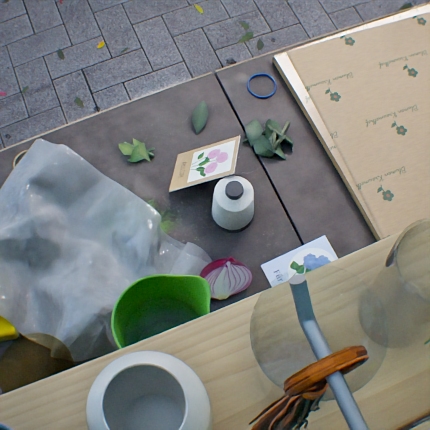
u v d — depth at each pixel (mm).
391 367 667
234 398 654
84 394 653
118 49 2359
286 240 1109
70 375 660
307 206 1134
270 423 473
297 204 1135
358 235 1114
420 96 1204
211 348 674
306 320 318
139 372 634
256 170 1159
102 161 1162
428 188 1130
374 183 1132
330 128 1173
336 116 1183
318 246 1103
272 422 432
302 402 388
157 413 639
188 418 538
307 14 2433
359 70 1224
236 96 1218
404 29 1267
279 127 1187
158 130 1188
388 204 1117
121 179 1149
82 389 655
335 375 308
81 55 2348
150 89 2291
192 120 1181
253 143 1174
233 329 682
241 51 2358
